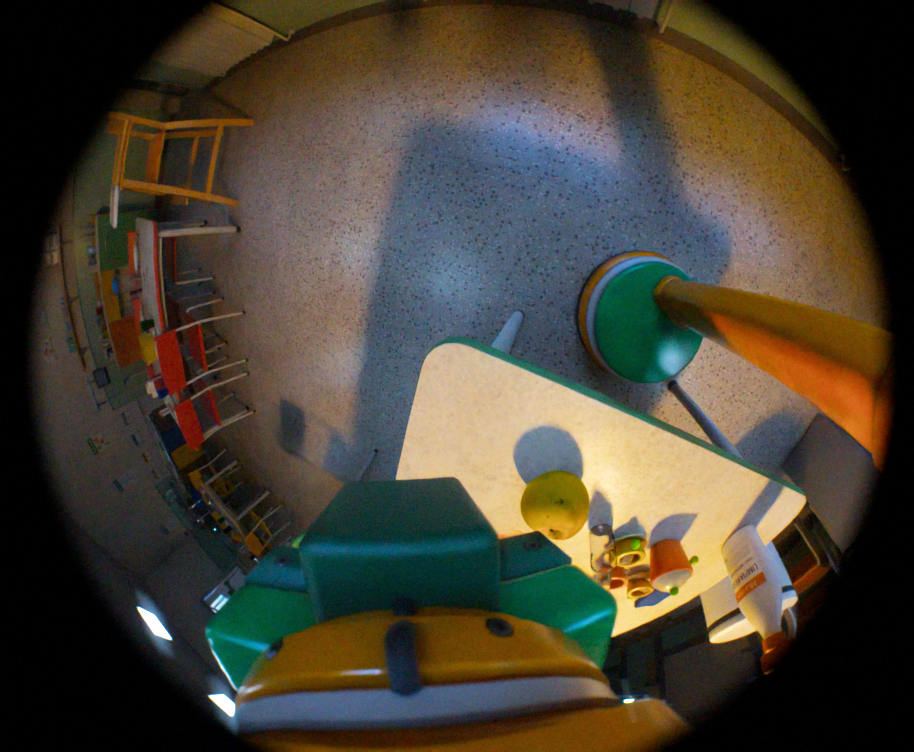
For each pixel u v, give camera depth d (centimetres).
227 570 306.8
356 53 65.3
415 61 63.3
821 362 10.6
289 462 183.6
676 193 57.6
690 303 40.0
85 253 85.2
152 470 229.2
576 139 62.4
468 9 47.6
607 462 29.0
